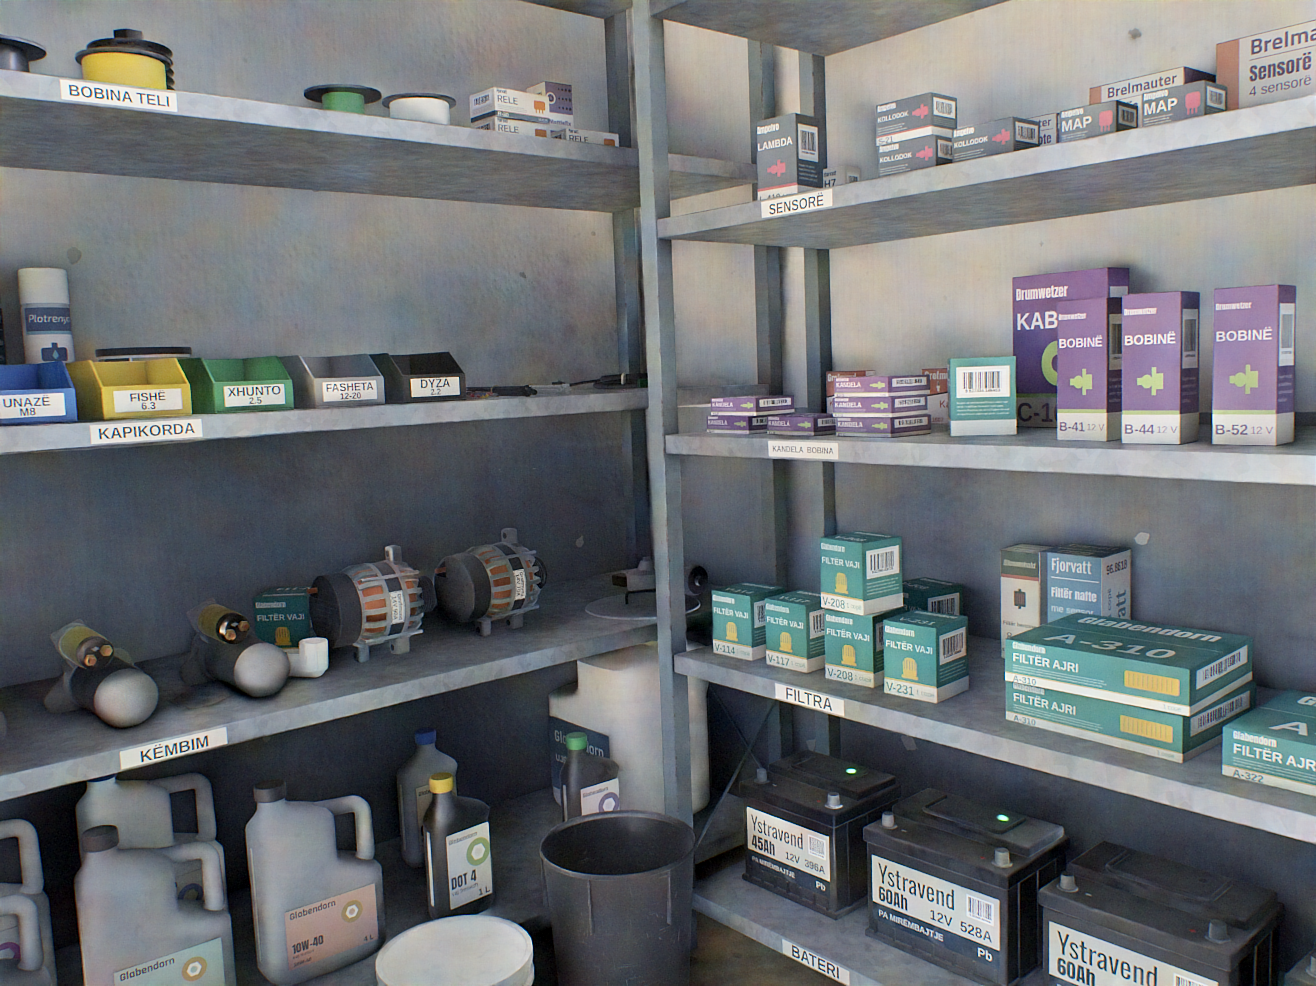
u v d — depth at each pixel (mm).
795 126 1623
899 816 1697
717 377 2290
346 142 1564
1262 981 1357
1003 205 1518
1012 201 1482
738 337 2234
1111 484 1671
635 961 1616
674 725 1839
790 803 1782
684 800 1862
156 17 1766
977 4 1724
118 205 1744
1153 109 1222
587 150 1777
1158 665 1268
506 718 2274
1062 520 1738
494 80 2178
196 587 1854
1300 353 1457
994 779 1877
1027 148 1371
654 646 2095
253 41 1868
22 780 1291
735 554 2300
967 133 1400
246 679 1536
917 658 1525
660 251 1766
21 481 1675
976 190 1371
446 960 1532
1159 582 1630
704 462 2344
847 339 2025
